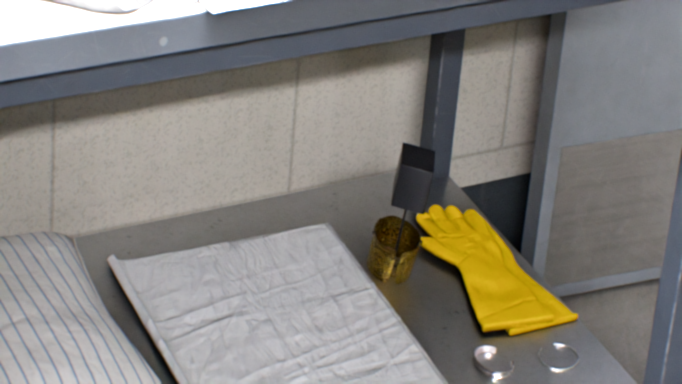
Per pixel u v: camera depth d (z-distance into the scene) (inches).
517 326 115.16
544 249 134.08
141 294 114.10
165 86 120.23
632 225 136.40
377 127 129.22
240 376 109.05
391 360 111.59
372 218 123.46
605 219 135.16
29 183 118.44
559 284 135.87
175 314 113.03
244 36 83.32
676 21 130.67
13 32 78.82
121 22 80.44
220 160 124.37
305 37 87.82
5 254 107.32
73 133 118.49
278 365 110.19
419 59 128.61
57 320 102.44
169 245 118.84
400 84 128.70
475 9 91.71
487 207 136.56
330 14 84.95
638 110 132.46
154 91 120.01
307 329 113.15
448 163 127.98
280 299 115.23
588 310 136.14
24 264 106.93
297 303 115.08
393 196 115.19
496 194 136.47
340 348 112.04
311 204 124.04
